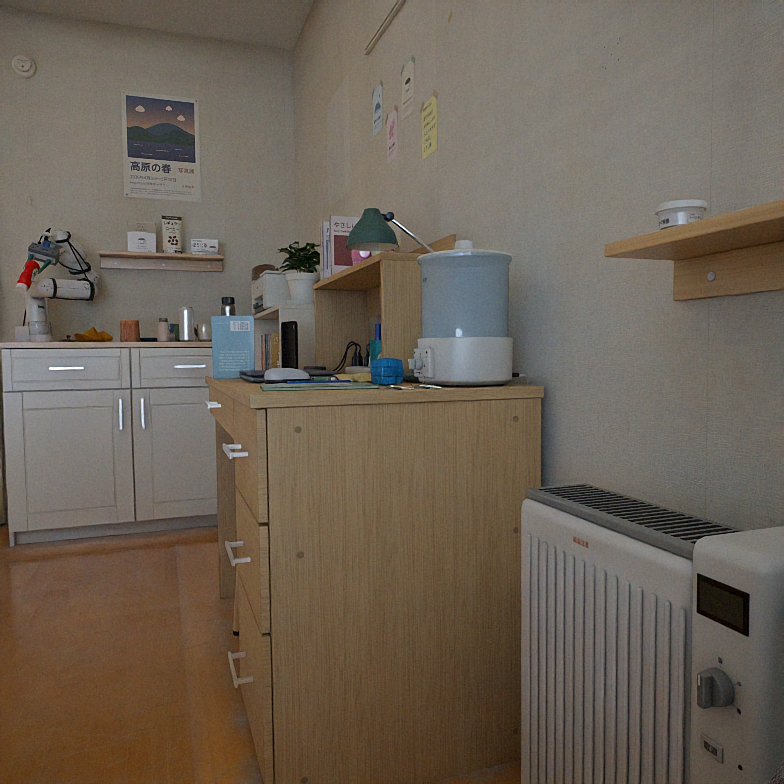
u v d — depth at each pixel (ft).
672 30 3.075
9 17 9.843
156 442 9.392
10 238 9.989
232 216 11.089
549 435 4.149
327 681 3.648
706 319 2.933
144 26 10.436
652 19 3.195
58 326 10.271
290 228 11.433
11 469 8.781
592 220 3.679
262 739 3.590
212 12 10.033
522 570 3.166
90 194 10.334
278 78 11.238
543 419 4.209
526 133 4.303
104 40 10.295
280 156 11.314
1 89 9.853
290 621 3.559
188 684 5.095
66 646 5.788
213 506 9.709
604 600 2.562
